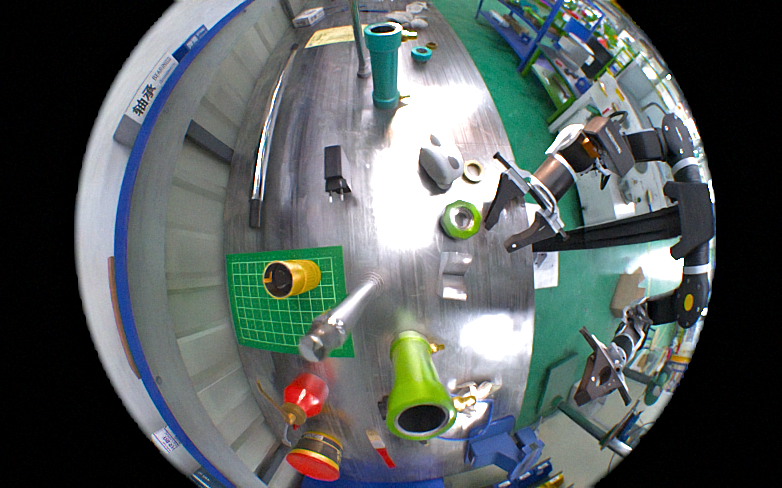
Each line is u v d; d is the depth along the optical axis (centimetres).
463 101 40.4
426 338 33.7
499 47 145.6
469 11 160.9
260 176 32.0
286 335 33.9
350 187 35.9
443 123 39.4
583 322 110.6
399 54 42.6
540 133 129.6
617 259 116.7
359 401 32.4
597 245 34.3
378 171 38.0
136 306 9.2
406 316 34.9
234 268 35.4
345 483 27.4
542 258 65.8
